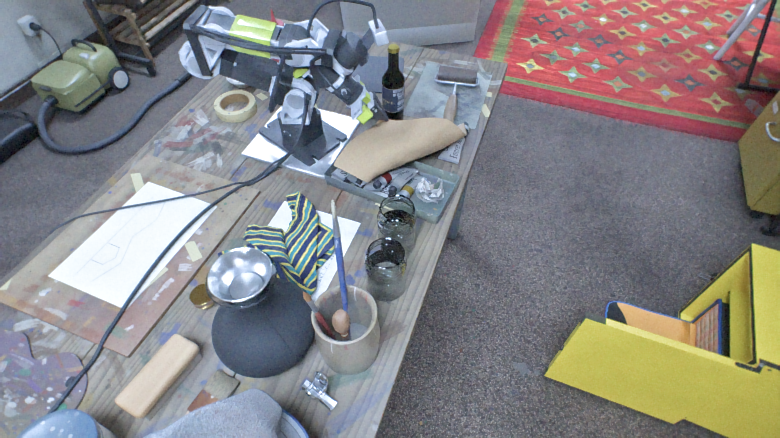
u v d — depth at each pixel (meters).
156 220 0.939
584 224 1.887
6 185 2.041
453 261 1.777
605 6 2.991
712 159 2.116
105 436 0.641
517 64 2.601
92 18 2.485
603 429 1.399
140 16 2.699
